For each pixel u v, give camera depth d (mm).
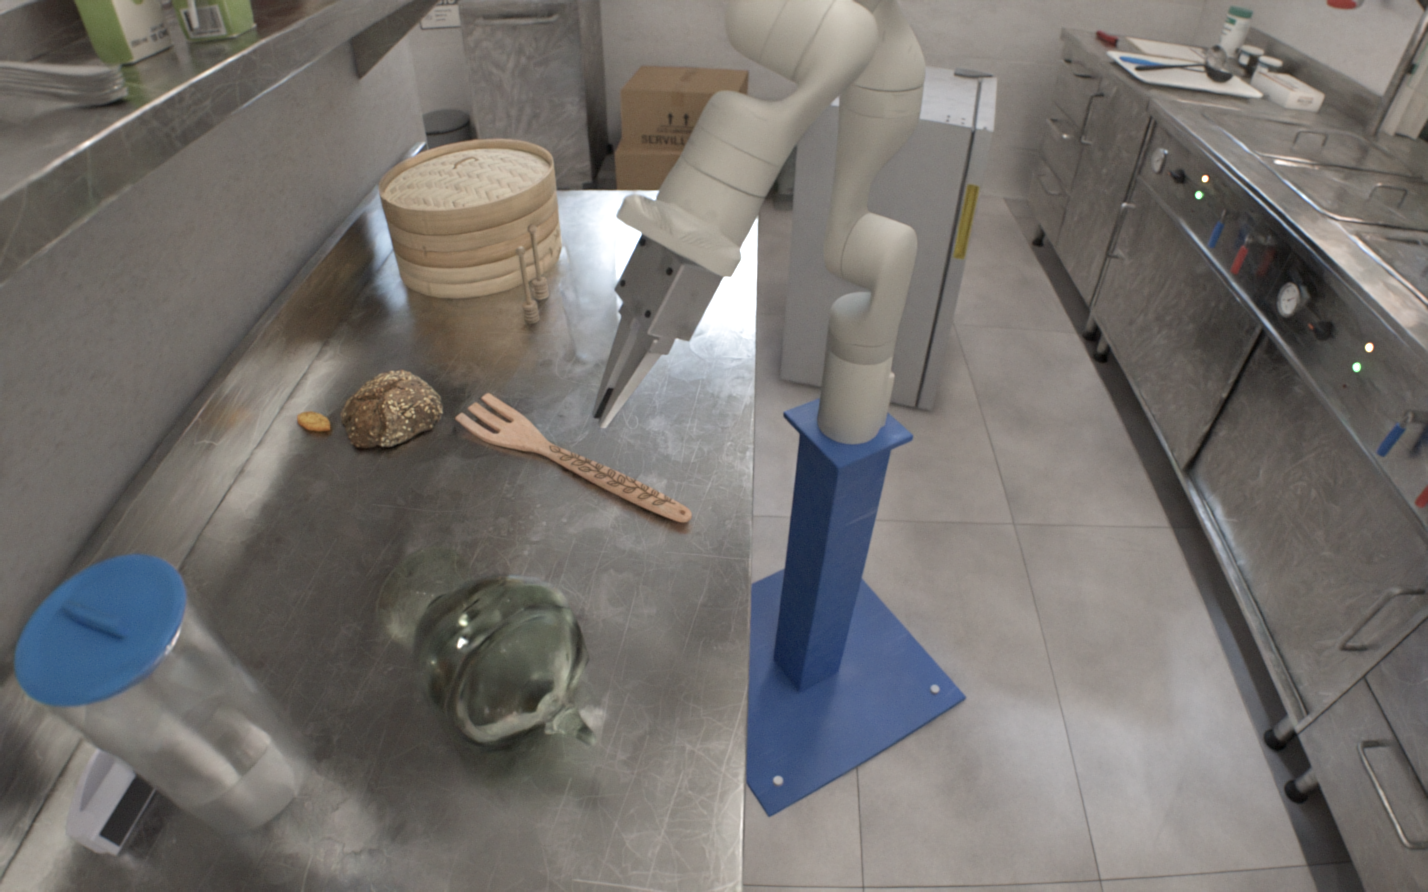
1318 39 2087
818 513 1223
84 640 393
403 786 556
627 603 693
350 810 538
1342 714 1194
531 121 2791
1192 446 1782
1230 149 1643
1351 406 1239
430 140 2992
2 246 292
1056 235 2672
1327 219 1380
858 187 886
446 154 1141
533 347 974
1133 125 2055
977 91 1913
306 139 927
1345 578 1254
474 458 826
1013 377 2372
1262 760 1427
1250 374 1579
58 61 478
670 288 568
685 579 714
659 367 945
